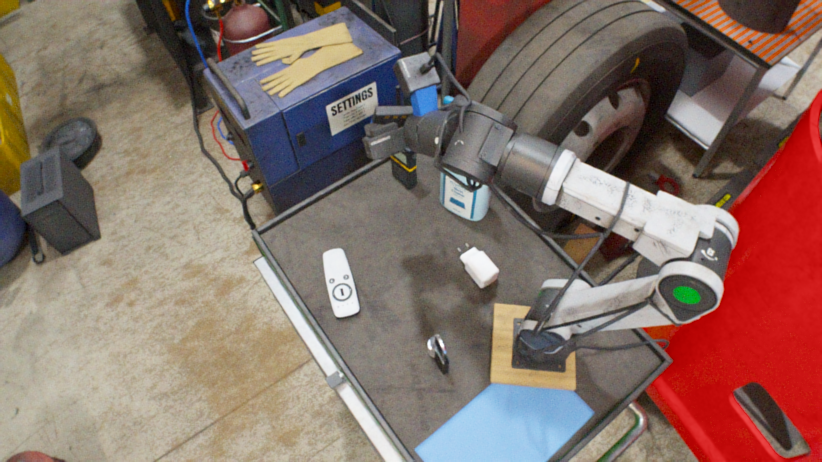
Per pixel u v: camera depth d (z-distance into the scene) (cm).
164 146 247.0
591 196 46.2
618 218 45.3
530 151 47.6
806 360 80.6
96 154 246.3
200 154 242.9
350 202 100.7
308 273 92.2
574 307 64.6
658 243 44.3
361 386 79.9
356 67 162.5
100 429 171.0
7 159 219.5
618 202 45.7
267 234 97.0
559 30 132.8
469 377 81.3
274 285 95.6
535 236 95.5
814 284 73.5
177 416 174.4
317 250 94.8
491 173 50.7
